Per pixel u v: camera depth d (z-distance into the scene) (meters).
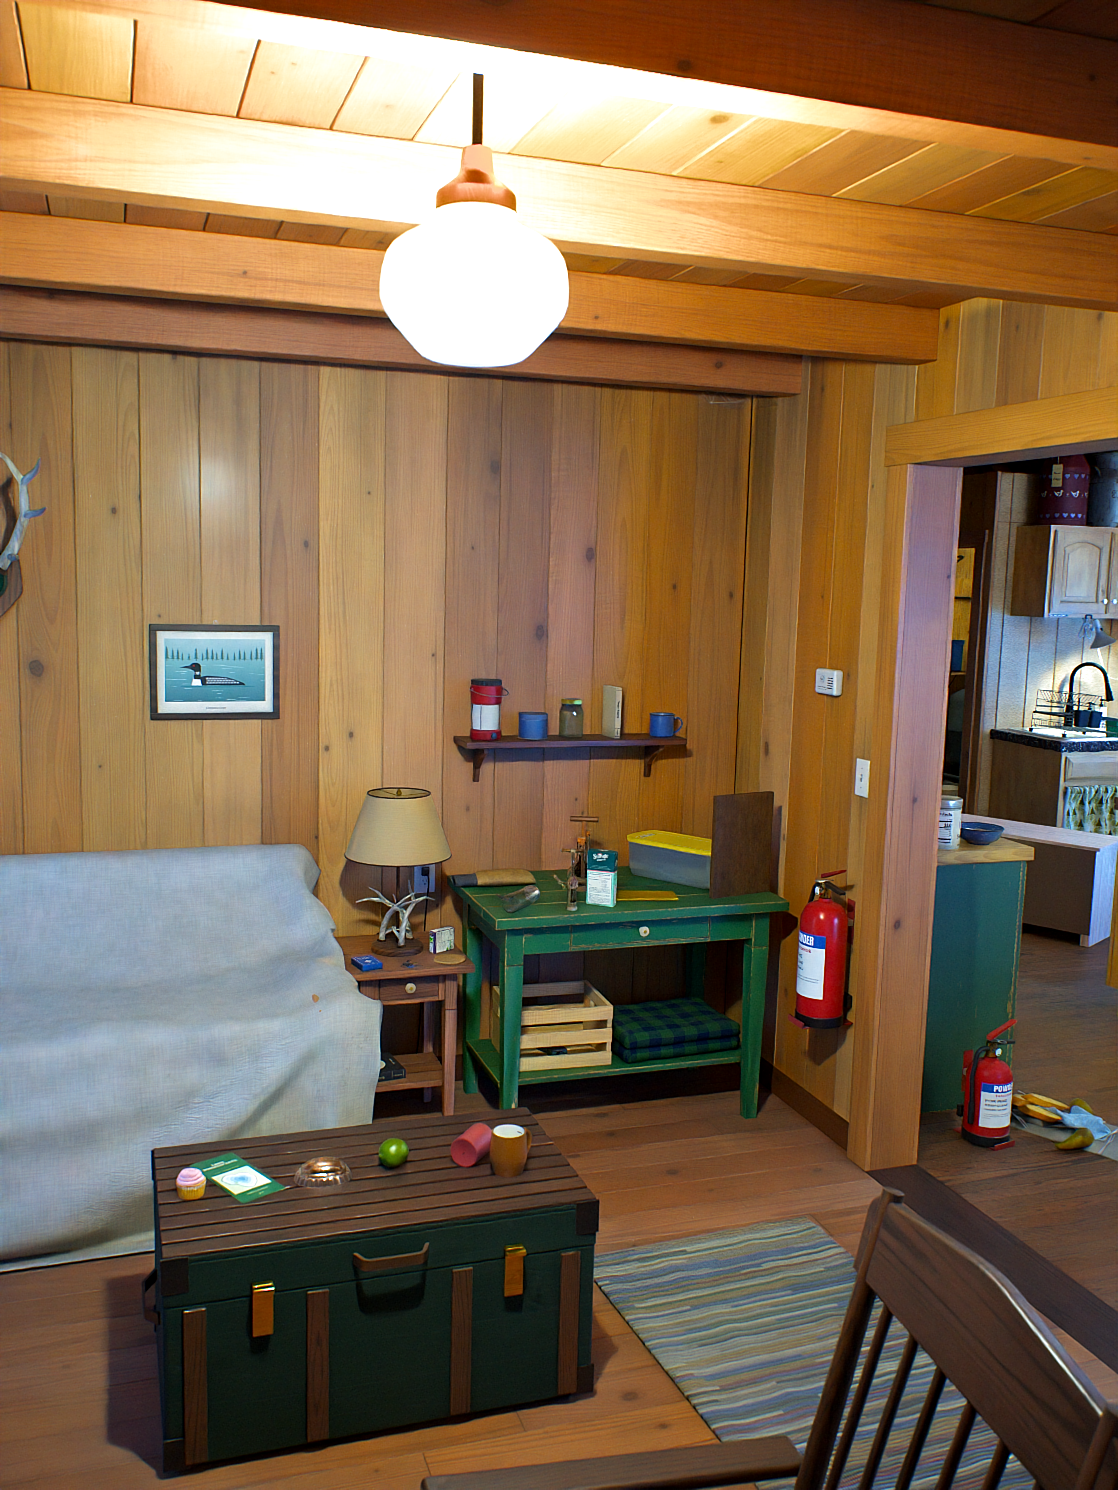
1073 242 2.750
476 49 1.541
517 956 3.994
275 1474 2.583
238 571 4.129
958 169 2.377
